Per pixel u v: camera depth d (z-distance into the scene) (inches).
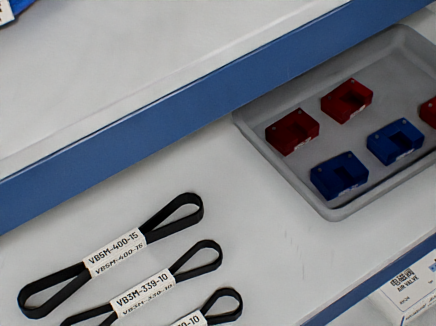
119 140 13.64
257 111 30.57
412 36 32.30
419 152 29.10
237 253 26.65
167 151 30.13
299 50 15.16
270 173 29.02
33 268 26.77
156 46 13.91
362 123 30.32
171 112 14.01
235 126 30.81
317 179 27.71
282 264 26.22
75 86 13.32
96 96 13.11
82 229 27.79
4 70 13.73
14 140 12.52
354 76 32.19
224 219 27.68
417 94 31.22
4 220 13.18
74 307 25.60
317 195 28.01
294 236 26.98
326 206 26.35
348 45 16.10
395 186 27.73
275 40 14.54
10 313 25.60
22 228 28.00
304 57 15.42
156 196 28.61
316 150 29.51
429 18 34.63
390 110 30.70
